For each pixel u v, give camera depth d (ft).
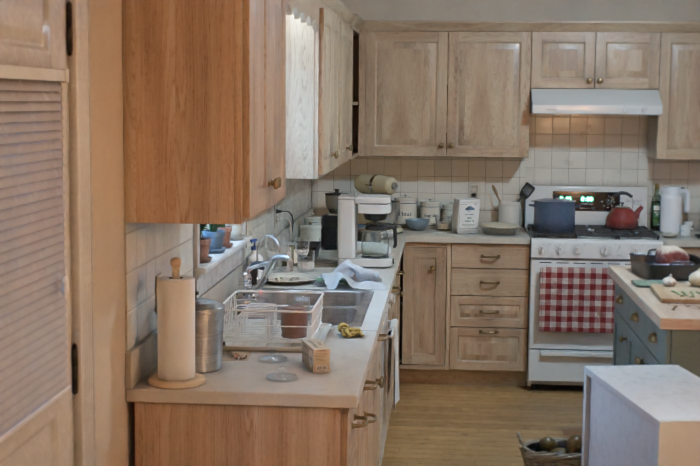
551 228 23.240
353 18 22.018
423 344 23.776
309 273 18.221
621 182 25.068
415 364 24.062
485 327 23.676
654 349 15.637
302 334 12.762
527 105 24.011
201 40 10.498
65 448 9.166
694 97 23.735
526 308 23.517
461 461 18.896
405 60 24.116
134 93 10.596
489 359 23.708
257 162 11.145
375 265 18.804
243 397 10.769
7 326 7.708
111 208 10.318
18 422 7.888
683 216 24.994
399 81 24.170
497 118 24.090
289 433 10.811
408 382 24.122
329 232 21.065
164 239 12.212
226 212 10.642
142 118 10.614
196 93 10.551
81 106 9.213
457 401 22.687
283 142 12.884
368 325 14.027
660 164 24.964
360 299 16.432
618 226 24.123
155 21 10.513
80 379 9.327
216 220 10.657
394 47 24.112
